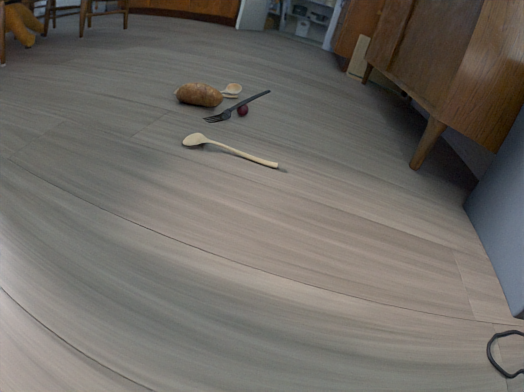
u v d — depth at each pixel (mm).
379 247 346
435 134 537
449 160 808
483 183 475
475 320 274
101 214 262
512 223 359
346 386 188
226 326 212
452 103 444
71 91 485
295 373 191
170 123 463
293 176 427
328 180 448
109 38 1068
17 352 117
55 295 173
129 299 202
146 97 534
